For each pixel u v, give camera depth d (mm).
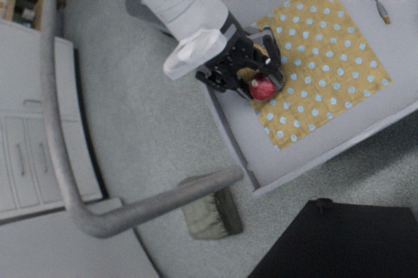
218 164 1075
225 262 1047
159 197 255
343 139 464
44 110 138
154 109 1089
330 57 471
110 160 1072
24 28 560
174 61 272
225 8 317
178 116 1087
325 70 470
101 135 1080
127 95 1094
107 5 1129
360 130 465
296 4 478
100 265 660
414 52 473
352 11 478
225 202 1019
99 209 835
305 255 568
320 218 844
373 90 468
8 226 249
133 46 1109
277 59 391
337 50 472
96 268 627
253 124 466
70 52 992
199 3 273
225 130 442
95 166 1042
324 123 465
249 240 1055
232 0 480
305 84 469
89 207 772
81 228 140
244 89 434
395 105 468
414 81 470
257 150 463
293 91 468
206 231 920
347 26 475
